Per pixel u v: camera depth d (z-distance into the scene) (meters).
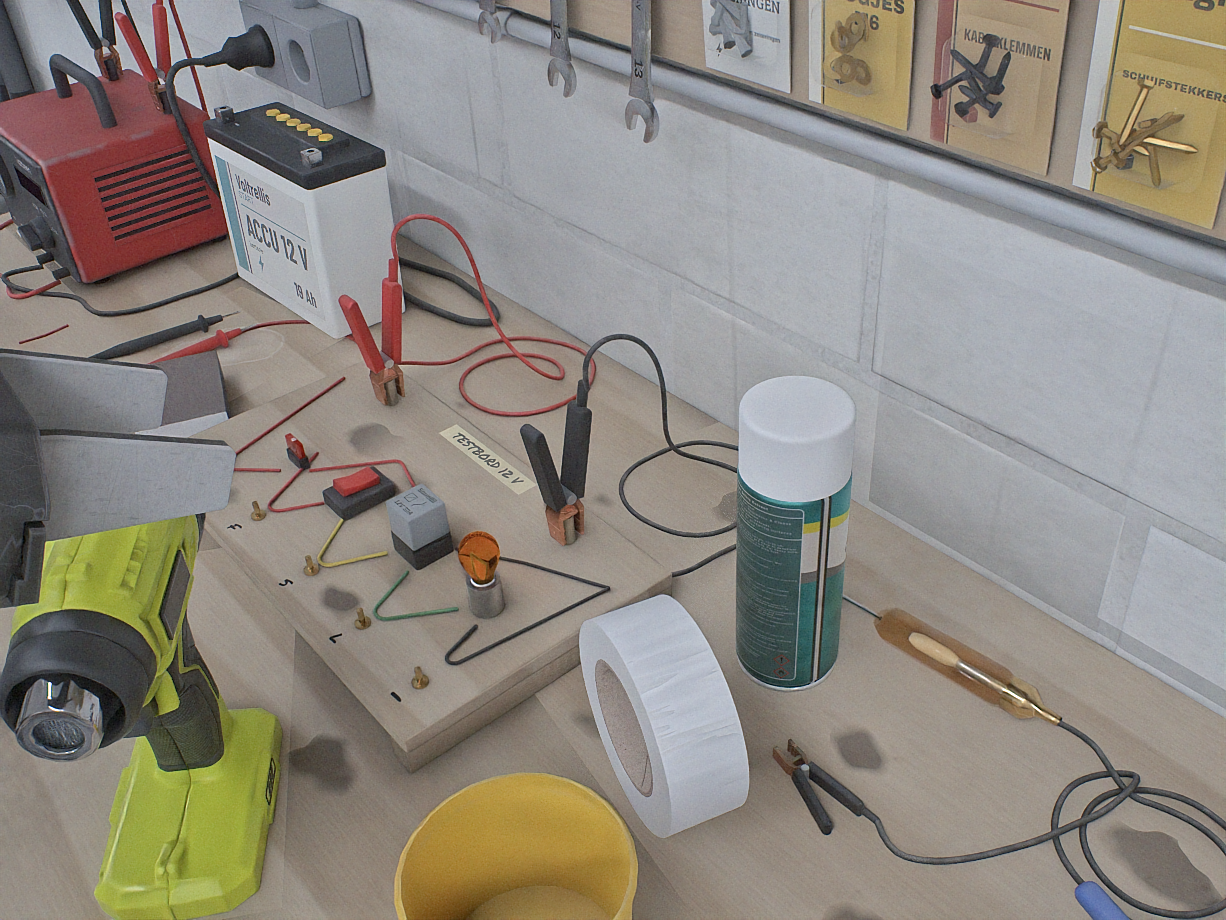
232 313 1.090
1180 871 0.600
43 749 0.495
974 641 0.733
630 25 0.775
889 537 0.813
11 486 0.295
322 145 1.004
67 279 1.184
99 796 0.672
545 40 0.870
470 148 1.059
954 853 0.615
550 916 0.593
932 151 0.658
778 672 0.697
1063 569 0.731
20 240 1.261
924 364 0.745
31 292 1.135
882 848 0.619
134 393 0.392
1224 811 0.627
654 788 0.591
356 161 0.993
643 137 0.864
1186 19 0.494
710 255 0.863
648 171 0.876
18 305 1.145
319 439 0.884
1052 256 0.639
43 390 0.372
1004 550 0.763
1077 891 0.581
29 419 0.305
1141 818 0.626
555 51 0.825
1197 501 0.635
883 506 0.835
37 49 2.007
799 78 0.683
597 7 0.793
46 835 0.653
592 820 0.563
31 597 0.305
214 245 1.228
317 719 0.709
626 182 0.902
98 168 1.111
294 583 0.760
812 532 0.632
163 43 1.121
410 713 0.670
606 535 0.783
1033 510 0.729
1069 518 0.710
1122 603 0.708
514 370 1.007
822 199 0.753
